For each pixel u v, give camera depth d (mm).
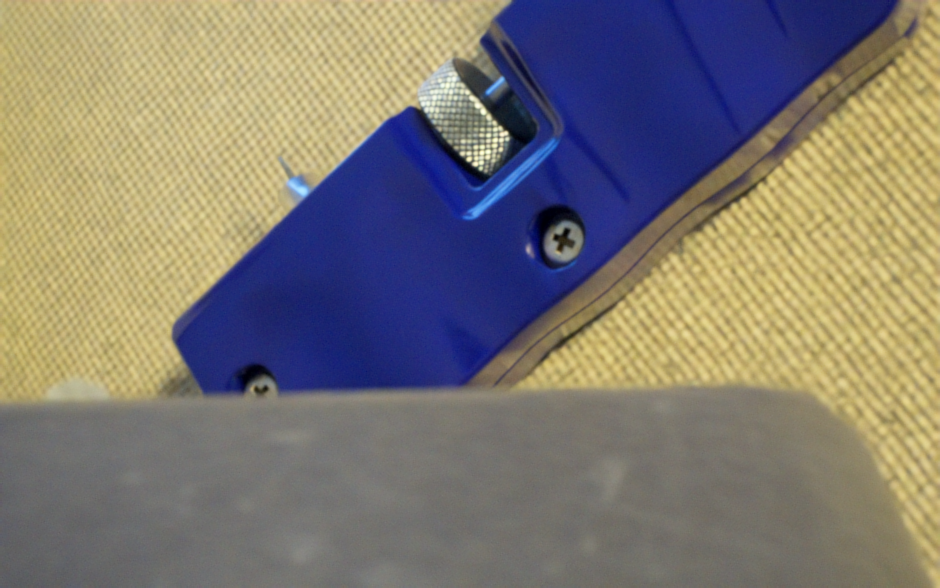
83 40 282
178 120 270
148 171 271
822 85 209
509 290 221
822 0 206
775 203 220
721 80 210
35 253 281
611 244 215
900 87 215
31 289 280
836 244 216
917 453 207
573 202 218
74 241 277
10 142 287
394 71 252
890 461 209
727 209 223
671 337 225
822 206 217
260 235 259
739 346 220
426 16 251
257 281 239
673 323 225
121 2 279
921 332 209
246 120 264
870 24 202
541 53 223
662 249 223
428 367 224
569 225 220
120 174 274
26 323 280
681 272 225
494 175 226
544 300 218
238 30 267
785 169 220
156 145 271
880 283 212
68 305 276
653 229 216
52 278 278
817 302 216
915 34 212
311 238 235
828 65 206
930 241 210
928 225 210
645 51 215
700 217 222
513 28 225
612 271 218
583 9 220
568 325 227
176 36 273
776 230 220
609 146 217
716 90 210
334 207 234
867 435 210
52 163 282
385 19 254
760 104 208
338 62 257
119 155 274
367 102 254
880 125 215
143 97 274
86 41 282
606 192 216
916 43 215
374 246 231
